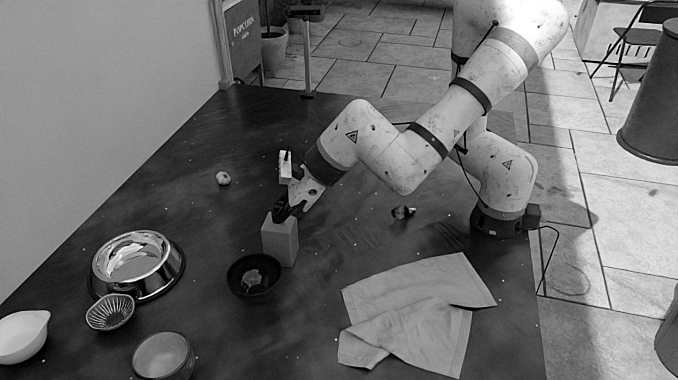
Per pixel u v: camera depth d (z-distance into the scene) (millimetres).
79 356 1046
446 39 4887
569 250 2400
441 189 1539
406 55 4532
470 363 1031
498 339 1080
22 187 1178
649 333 1998
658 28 4050
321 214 1438
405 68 4280
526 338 1082
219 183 1543
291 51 4624
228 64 2119
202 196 1511
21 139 1155
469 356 1045
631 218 2600
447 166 1645
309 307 1155
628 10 4032
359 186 1552
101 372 1015
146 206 1470
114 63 1444
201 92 1996
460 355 1045
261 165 1652
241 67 3307
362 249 1316
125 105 1523
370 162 1000
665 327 1860
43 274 1242
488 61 979
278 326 1110
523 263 1272
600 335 1992
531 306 1156
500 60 972
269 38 4140
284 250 1223
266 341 1077
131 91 1543
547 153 3133
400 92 3879
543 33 972
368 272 1247
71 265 1268
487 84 979
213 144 1765
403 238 1352
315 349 1060
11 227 1162
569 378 1834
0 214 1127
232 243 1336
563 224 2568
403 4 5922
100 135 1428
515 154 1243
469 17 1117
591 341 1968
